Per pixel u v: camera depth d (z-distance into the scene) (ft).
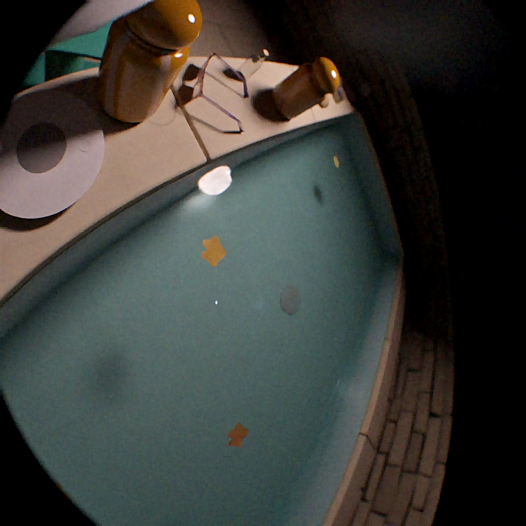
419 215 7.435
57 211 0.617
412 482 3.130
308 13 5.188
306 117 2.407
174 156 1.125
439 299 6.777
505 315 10.660
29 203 0.518
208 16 3.288
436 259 7.943
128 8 0.178
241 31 4.083
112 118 0.836
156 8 0.428
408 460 3.582
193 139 1.230
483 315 12.153
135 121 0.888
